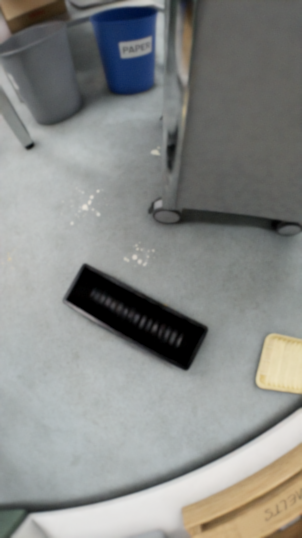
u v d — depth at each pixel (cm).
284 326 54.4
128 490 43.2
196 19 14.3
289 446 36.1
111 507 32.8
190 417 48.9
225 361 52.4
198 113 26.9
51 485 42.6
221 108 25.6
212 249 59.7
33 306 55.8
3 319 54.7
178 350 52.1
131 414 49.1
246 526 21.8
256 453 36.1
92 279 55.5
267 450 36.2
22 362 51.9
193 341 49.9
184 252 59.5
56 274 58.0
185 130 30.3
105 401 49.9
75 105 71.4
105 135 70.6
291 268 58.4
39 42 40.8
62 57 50.9
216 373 51.7
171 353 51.3
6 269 58.4
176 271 58.2
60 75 55.7
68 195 64.3
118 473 44.6
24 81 51.6
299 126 25.5
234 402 49.7
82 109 75.1
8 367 51.4
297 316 55.0
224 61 18.8
